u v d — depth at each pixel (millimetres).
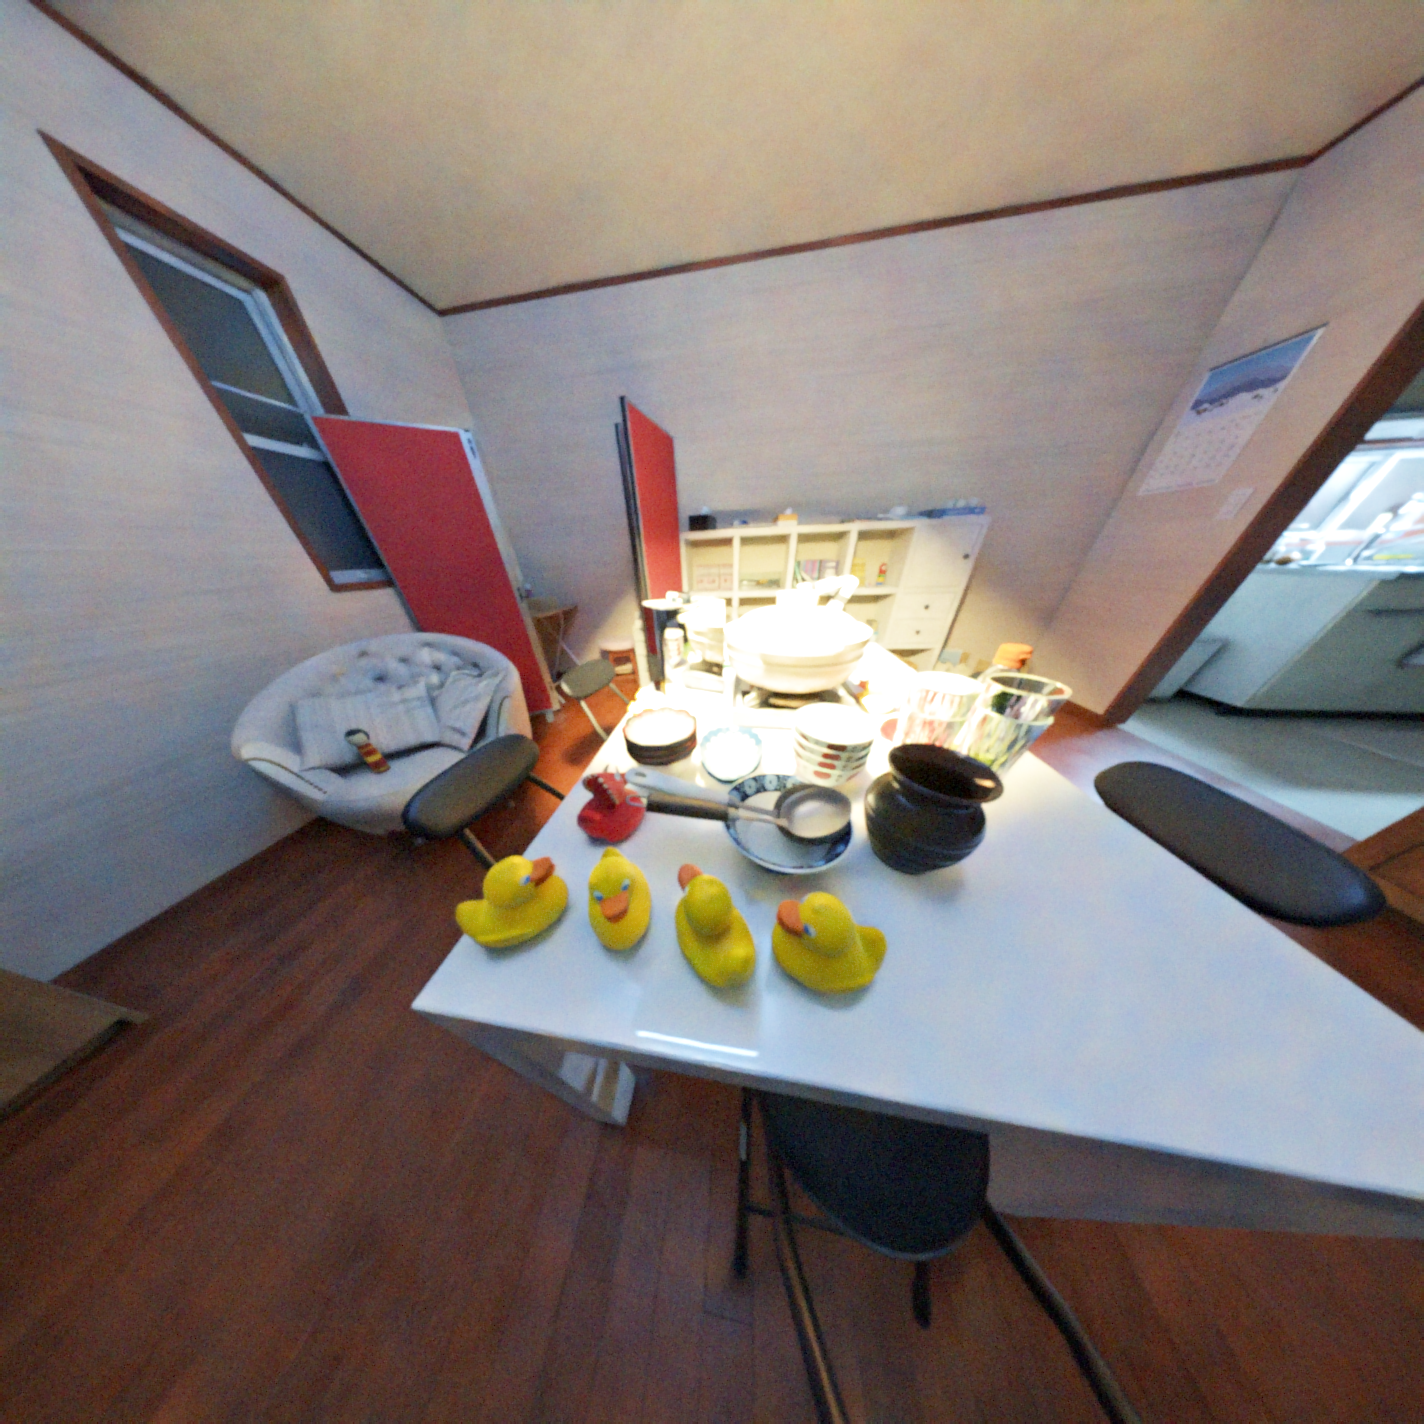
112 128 864
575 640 2799
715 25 859
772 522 2119
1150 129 1118
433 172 1153
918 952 272
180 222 967
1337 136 1157
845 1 830
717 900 237
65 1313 470
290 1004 802
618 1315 456
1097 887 316
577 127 1051
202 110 969
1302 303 1226
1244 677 1801
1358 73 997
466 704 1180
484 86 950
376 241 1386
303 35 842
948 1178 310
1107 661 1852
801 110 1034
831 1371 198
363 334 1446
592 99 988
